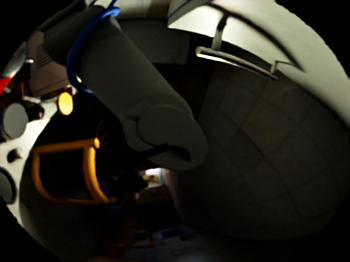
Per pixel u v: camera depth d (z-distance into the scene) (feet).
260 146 3.735
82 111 5.319
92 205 5.024
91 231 3.042
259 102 3.442
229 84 4.722
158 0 0.410
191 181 11.760
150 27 1.449
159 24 1.417
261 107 3.413
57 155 3.531
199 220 10.439
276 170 2.938
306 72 0.172
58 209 2.006
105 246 2.685
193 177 11.073
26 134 0.567
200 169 9.314
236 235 4.143
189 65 5.092
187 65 5.072
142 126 0.286
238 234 4.010
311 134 1.609
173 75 5.410
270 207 2.751
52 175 2.735
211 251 3.140
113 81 0.221
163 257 3.262
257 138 3.857
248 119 4.184
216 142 6.764
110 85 0.226
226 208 5.831
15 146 0.336
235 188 5.213
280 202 2.364
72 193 3.677
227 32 0.211
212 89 6.123
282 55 0.191
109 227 4.866
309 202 1.070
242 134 4.605
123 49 0.189
